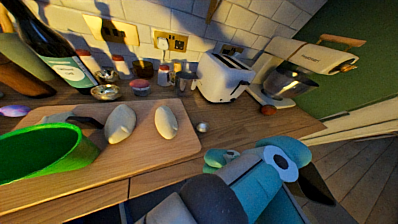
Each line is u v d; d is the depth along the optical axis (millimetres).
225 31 471
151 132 259
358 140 1817
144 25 378
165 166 227
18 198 142
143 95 376
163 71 401
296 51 416
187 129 290
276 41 479
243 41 540
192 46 492
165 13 364
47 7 288
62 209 155
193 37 458
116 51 427
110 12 327
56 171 131
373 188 1217
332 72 381
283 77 435
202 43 492
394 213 1051
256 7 420
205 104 426
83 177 172
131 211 673
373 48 386
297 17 504
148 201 724
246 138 338
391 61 359
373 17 380
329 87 493
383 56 371
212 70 360
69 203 160
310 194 808
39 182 157
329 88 494
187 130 288
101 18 330
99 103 289
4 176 109
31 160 141
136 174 205
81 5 300
